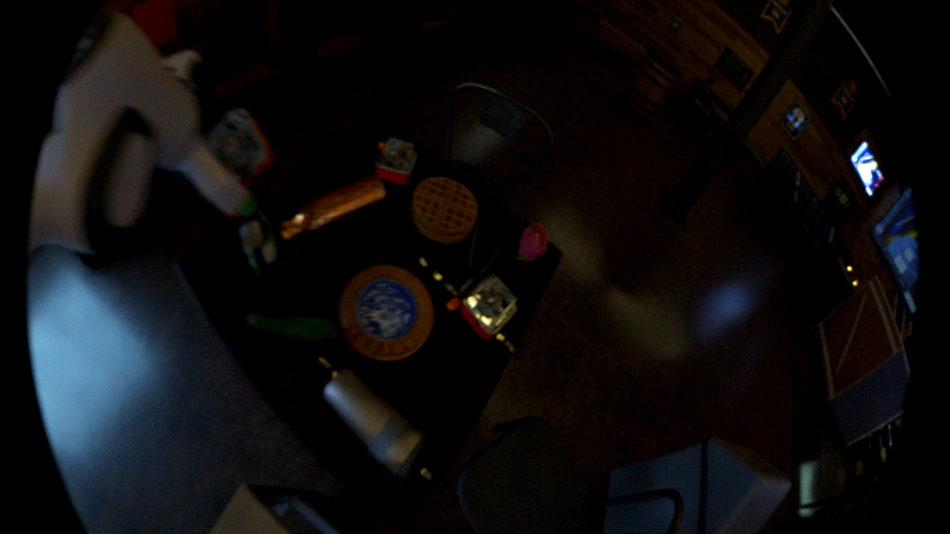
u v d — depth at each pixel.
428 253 0.762
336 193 0.673
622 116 3.839
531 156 2.496
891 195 2.384
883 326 1.622
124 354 0.875
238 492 0.506
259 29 1.382
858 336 2.101
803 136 4.108
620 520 1.124
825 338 2.836
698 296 2.339
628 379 1.689
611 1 5.653
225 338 0.510
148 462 0.736
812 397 2.406
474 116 2.564
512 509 0.794
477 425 1.335
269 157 0.411
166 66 0.199
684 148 4.297
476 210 0.826
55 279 0.735
